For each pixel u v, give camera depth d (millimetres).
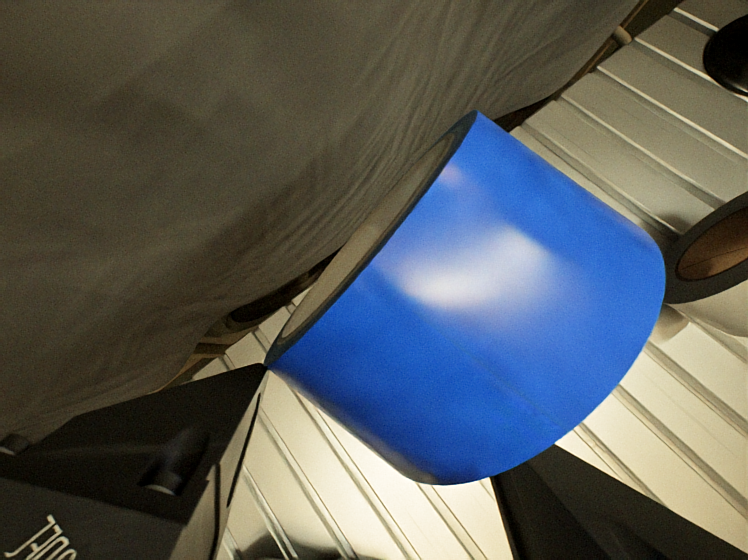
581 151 352
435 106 283
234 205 186
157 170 133
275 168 179
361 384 77
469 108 326
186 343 357
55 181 114
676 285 278
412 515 306
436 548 297
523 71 316
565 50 308
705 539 65
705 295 248
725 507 271
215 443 69
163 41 95
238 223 205
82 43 85
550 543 69
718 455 279
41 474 55
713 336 306
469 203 68
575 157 352
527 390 66
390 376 73
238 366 368
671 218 323
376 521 310
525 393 67
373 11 137
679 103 346
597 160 347
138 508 52
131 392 325
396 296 68
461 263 66
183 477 64
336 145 199
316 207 252
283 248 282
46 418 262
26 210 120
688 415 287
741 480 273
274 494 332
